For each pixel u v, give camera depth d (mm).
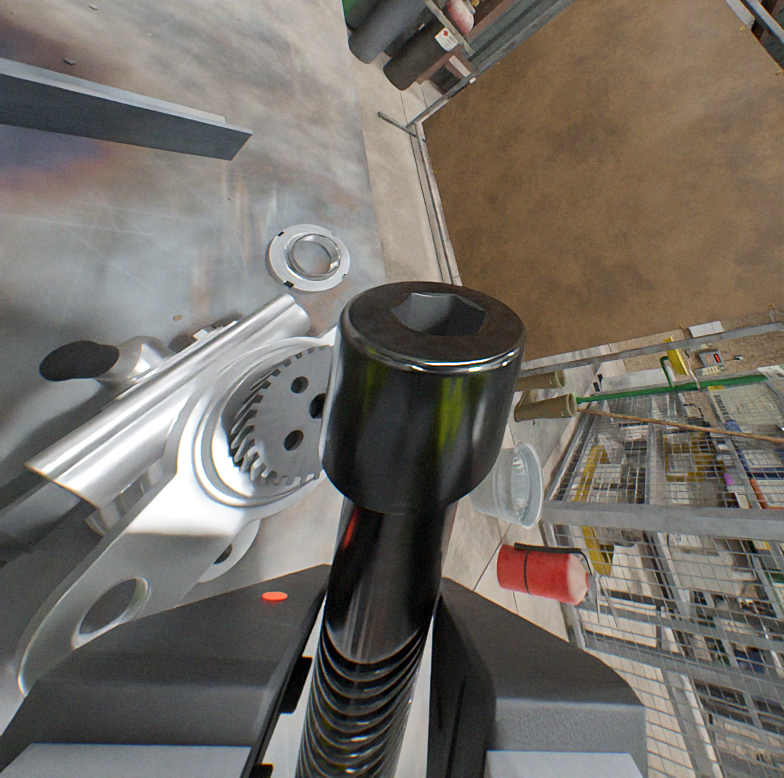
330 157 277
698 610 1315
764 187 926
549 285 1264
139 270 145
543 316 1259
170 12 208
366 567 52
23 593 95
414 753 158
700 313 971
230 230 185
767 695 1031
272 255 193
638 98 1174
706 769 1138
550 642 55
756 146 951
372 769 61
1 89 116
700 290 980
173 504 76
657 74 1151
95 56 164
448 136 1719
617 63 1237
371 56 1844
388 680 57
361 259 260
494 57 1608
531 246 1337
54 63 149
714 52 1057
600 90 1265
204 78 209
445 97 1779
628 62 1215
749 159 956
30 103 125
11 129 130
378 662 56
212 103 207
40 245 124
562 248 1260
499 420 50
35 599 96
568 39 1380
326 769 58
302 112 271
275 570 143
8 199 122
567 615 1420
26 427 106
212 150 186
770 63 969
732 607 2071
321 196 251
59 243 129
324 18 358
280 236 202
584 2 1370
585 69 1310
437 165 1743
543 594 1080
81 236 134
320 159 266
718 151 1003
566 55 1374
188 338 150
